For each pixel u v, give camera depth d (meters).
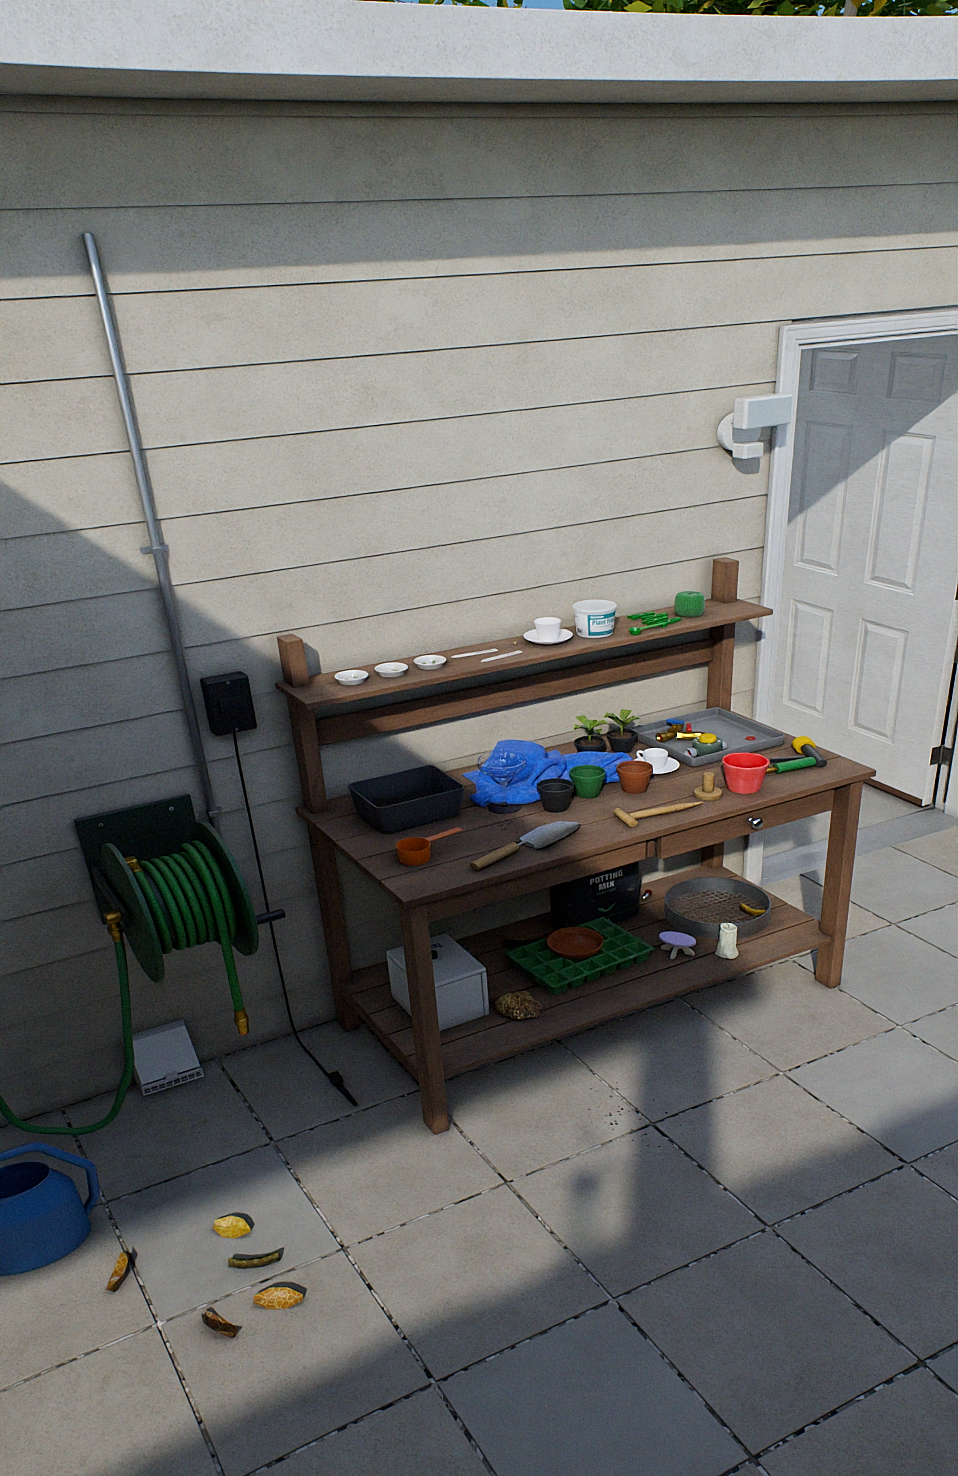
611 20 2.255
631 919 3.597
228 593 2.790
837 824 3.290
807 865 4.234
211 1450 2.293
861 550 4.453
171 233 2.410
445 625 3.097
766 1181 2.853
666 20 2.302
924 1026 3.375
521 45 2.199
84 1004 3.101
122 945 2.766
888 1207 2.766
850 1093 3.128
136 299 2.434
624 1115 3.081
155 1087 3.259
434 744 3.244
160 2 1.925
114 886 2.809
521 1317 2.525
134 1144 3.057
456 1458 2.251
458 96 2.445
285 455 2.710
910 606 4.341
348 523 2.850
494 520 3.026
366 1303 2.574
